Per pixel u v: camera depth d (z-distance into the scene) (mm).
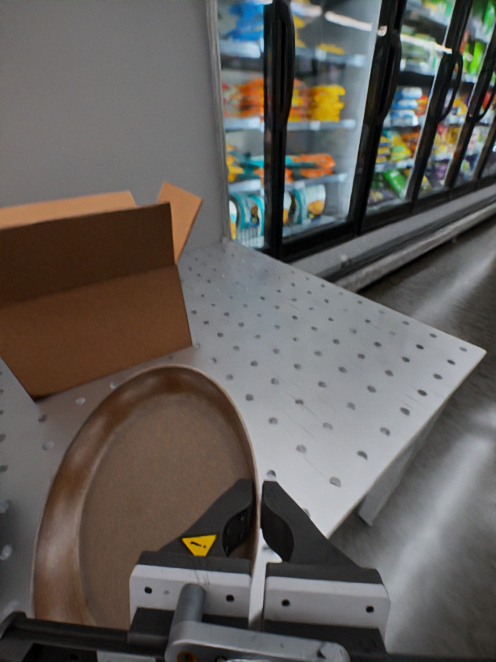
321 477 318
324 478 317
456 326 1755
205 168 827
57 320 379
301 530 131
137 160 709
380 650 88
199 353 500
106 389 437
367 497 836
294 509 145
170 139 734
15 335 363
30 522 288
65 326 388
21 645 88
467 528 883
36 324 369
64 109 582
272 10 986
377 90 1484
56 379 421
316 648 79
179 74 680
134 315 431
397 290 2149
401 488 991
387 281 2274
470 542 853
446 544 852
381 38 1345
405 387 421
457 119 2177
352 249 1939
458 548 842
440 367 453
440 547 846
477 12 1732
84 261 345
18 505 302
